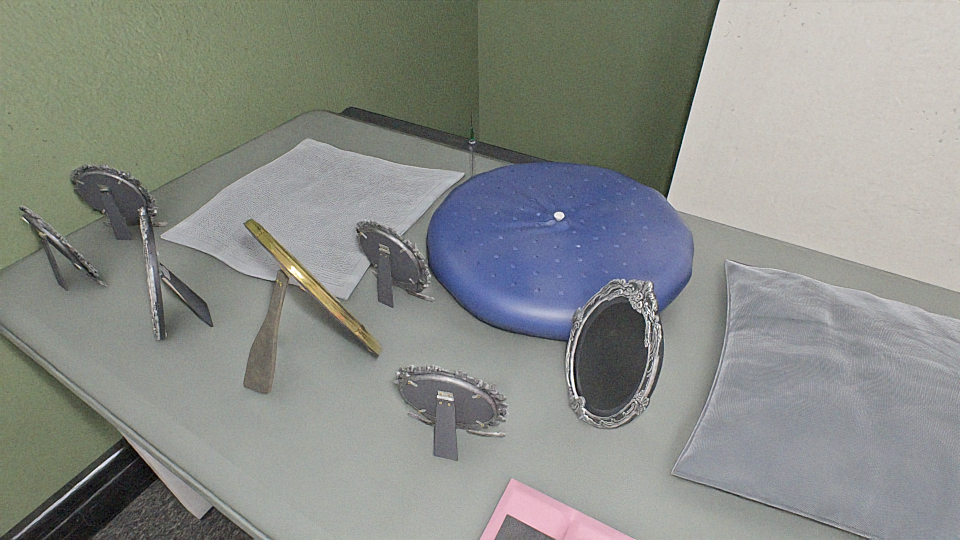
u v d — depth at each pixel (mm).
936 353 452
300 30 1023
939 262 673
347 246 675
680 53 1306
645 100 1422
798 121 667
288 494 433
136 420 497
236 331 572
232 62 922
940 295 597
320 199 760
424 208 736
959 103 571
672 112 1401
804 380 447
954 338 471
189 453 467
